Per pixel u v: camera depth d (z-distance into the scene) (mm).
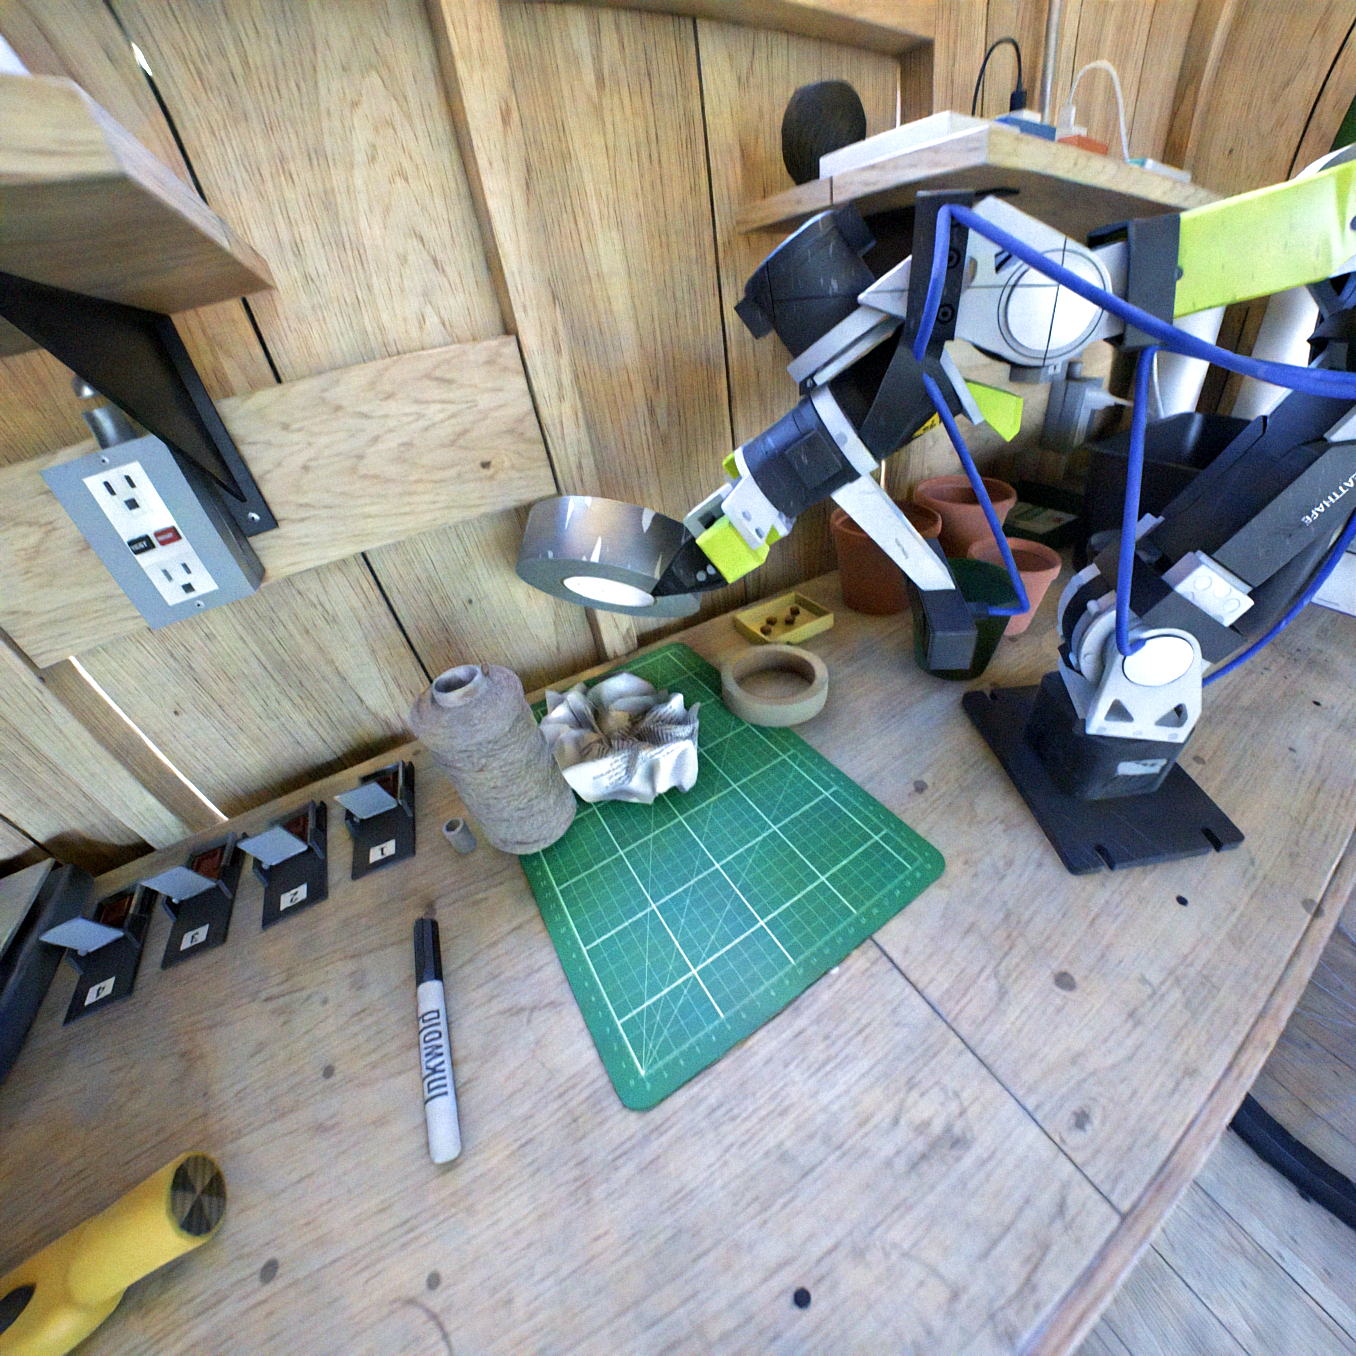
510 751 296
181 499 277
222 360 312
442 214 338
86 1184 203
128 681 366
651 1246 187
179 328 290
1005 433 239
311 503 356
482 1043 260
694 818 369
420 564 455
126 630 323
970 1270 168
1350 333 176
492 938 311
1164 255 168
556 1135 223
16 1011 261
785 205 350
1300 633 460
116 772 352
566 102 337
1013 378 681
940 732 415
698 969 281
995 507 547
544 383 395
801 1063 240
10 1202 199
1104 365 802
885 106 452
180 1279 176
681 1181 205
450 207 338
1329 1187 597
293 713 454
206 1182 194
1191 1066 209
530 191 325
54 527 274
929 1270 170
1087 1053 224
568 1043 258
